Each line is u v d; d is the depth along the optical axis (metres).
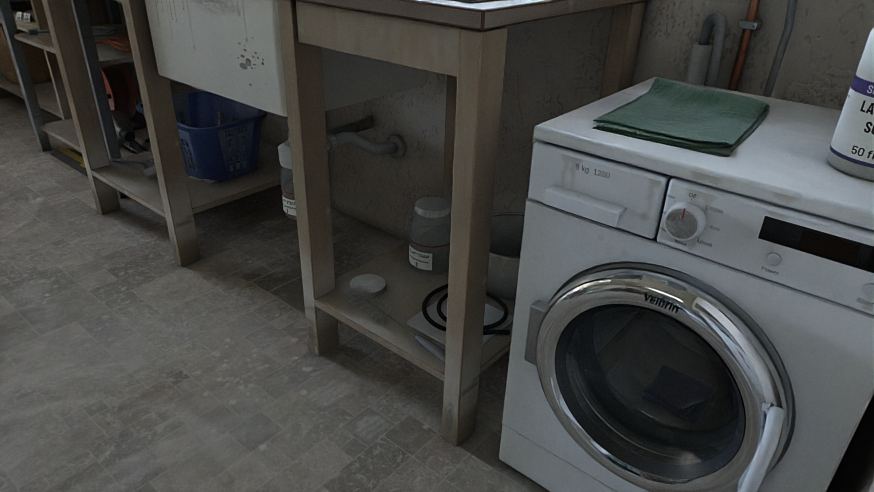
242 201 2.384
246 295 1.805
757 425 0.809
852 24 1.117
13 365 1.502
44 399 1.403
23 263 1.926
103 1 2.852
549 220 0.970
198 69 1.495
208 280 1.872
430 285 1.553
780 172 0.780
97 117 2.119
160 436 1.315
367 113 2.042
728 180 0.767
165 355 1.553
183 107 2.306
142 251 2.016
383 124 2.010
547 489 1.203
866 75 0.739
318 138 1.324
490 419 1.390
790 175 0.771
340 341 1.626
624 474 0.992
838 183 0.752
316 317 1.508
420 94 1.859
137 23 1.593
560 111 1.569
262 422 1.360
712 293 0.844
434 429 1.358
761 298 0.794
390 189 2.101
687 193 0.805
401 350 1.321
